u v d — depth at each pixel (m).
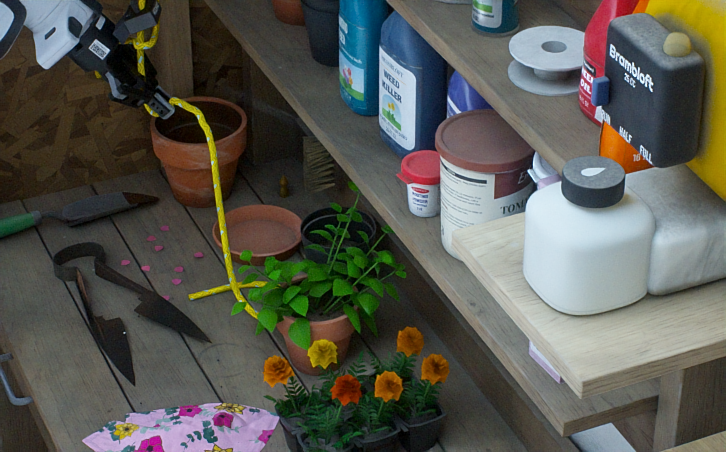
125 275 2.810
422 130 2.291
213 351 2.656
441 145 2.086
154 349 2.659
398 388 2.364
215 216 2.942
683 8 1.417
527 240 1.480
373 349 2.660
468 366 2.600
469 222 2.110
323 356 2.429
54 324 2.708
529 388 1.970
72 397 2.569
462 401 2.563
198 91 3.165
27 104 3.042
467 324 2.590
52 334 2.688
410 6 2.122
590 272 1.439
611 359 1.420
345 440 2.382
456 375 2.610
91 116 3.103
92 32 2.534
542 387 1.958
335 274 2.590
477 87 1.996
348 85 2.414
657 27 1.411
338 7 2.464
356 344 2.669
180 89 3.042
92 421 2.527
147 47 2.563
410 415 2.439
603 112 1.461
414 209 2.221
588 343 1.437
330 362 2.421
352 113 2.425
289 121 3.052
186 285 2.788
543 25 2.085
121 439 2.490
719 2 1.386
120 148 3.158
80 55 2.546
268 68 2.530
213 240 2.887
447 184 2.107
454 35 2.065
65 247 2.826
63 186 3.149
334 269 2.592
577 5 2.078
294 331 2.534
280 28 2.619
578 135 1.889
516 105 1.938
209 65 3.148
